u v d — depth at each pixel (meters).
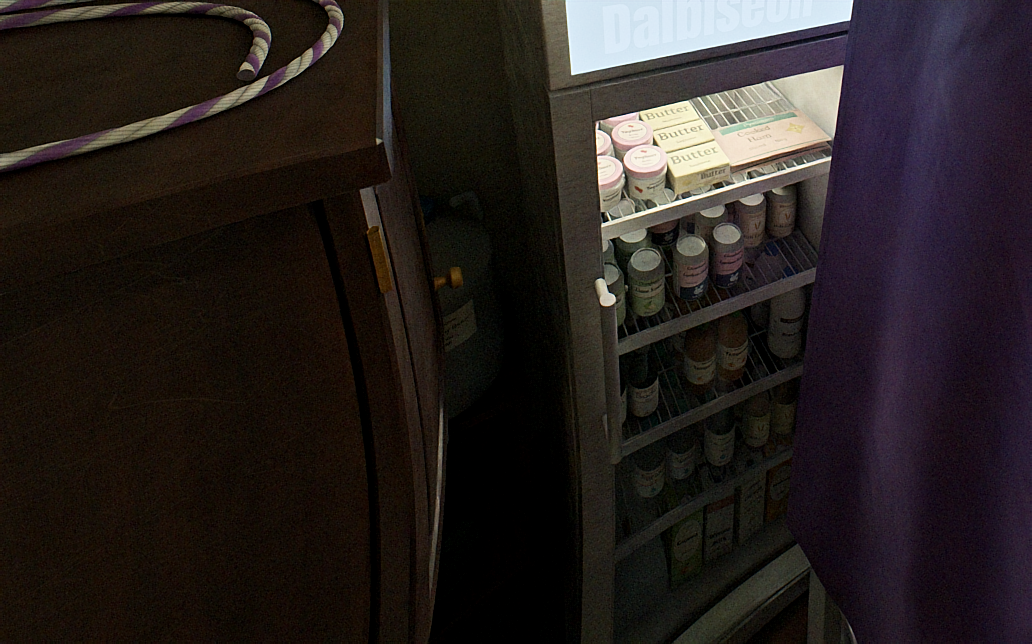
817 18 0.954
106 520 0.421
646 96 0.878
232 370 0.412
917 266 0.695
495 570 1.520
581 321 0.996
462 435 1.724
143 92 0.406
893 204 0.733
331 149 0.360
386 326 0.447
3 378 0.370
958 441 0.689
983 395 0.647
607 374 0.981
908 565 0.810
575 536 1.335
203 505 0.442
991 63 0.550
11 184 0.347
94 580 0.433
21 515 0.402
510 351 1.566
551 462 1.934
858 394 0.877
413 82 1.391
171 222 0.343
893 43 0.677
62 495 0.406
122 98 0.402
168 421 0.410
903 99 0.682
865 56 0.718
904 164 0.702
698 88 0.910
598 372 1.057
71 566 0.424
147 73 0.424
